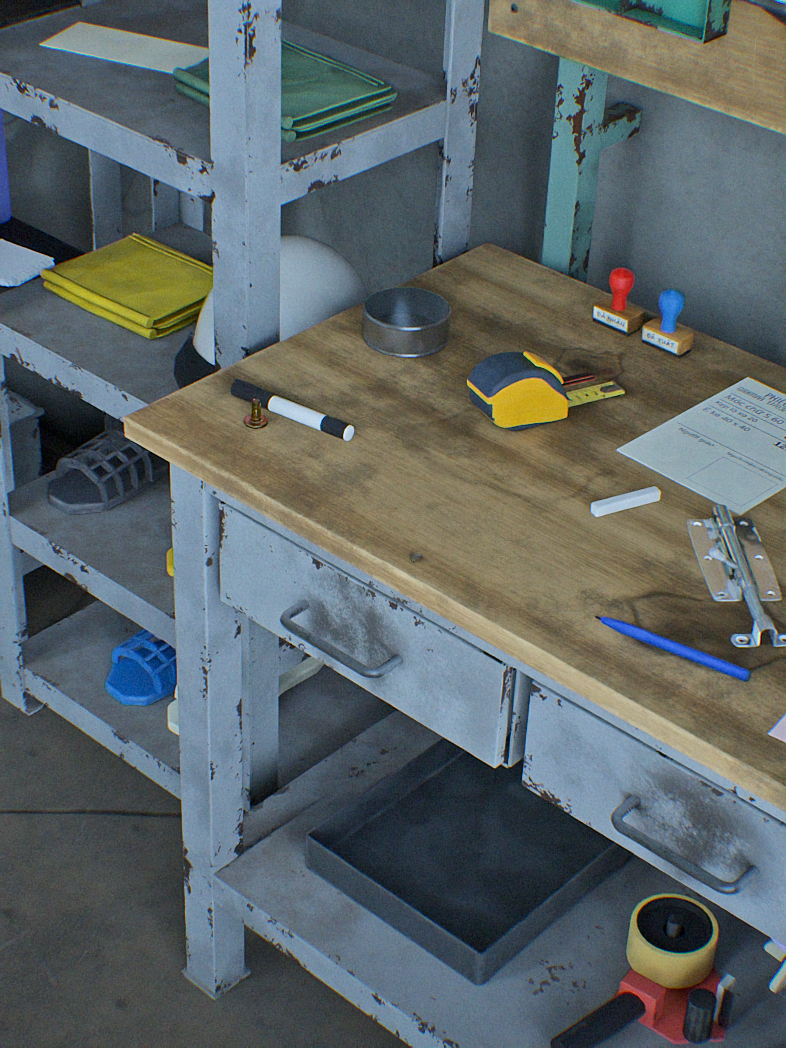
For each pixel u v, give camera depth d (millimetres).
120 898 2418
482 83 2323
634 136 2200
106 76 2141
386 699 1822
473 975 2051
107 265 2428
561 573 1688
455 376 1963
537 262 2380
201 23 2288
